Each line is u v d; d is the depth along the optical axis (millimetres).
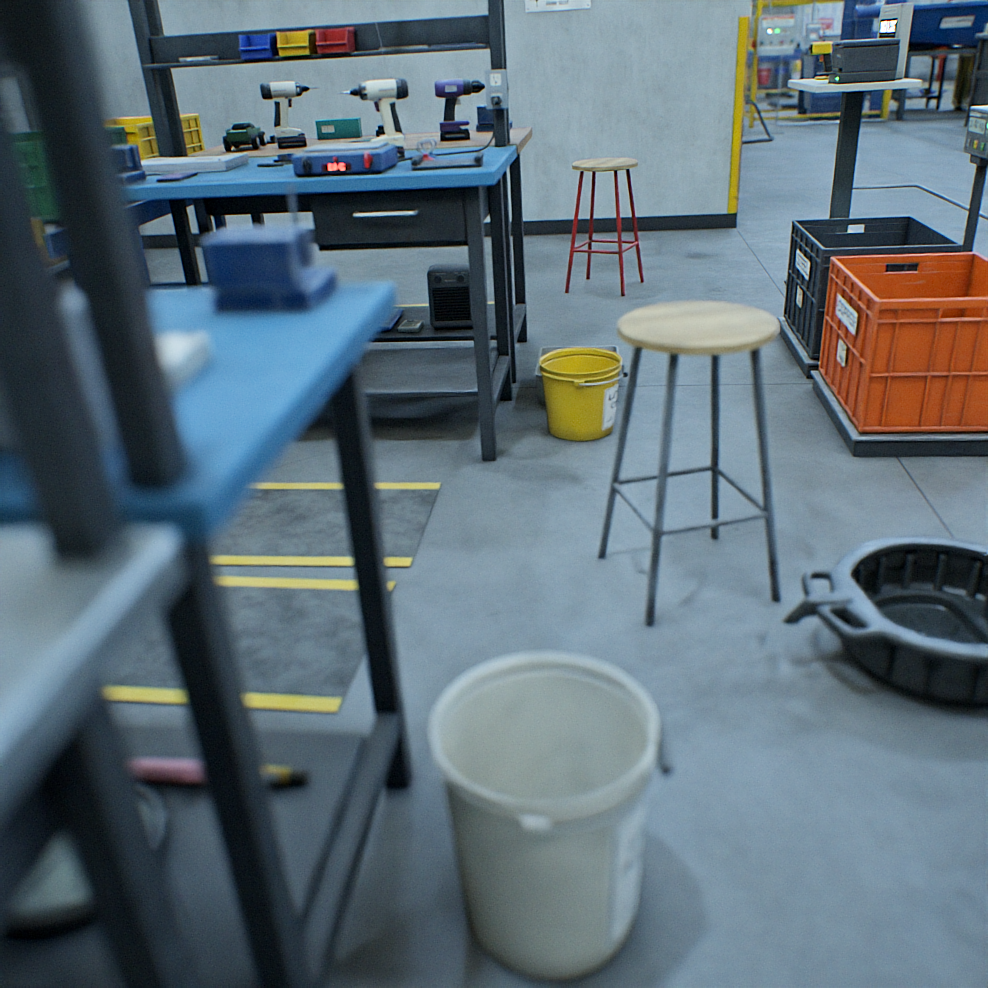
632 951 1317
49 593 574
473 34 2923
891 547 2005
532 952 1255
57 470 573
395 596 2218
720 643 1973
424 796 1615
